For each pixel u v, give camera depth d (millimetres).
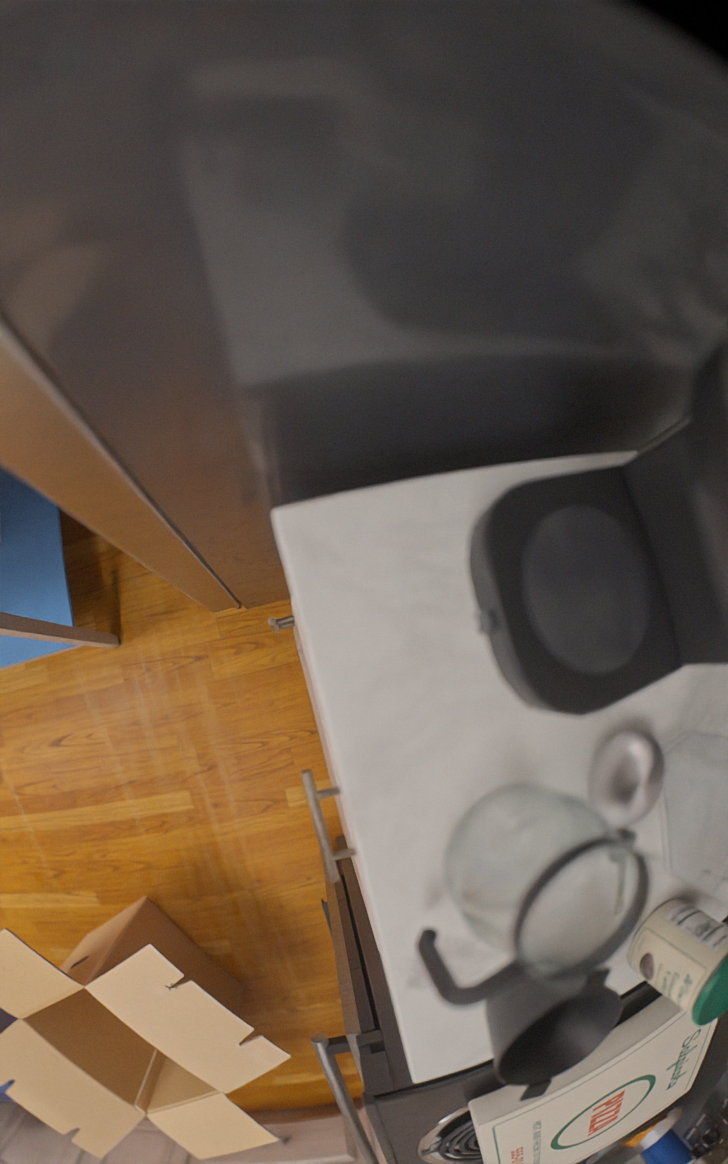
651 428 446
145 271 153
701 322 205
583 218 132
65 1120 531
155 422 283
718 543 105
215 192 118
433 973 233
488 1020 279
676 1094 214
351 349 253
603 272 174
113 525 437
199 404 278
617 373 305
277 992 1155
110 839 1201
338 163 112
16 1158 547
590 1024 245
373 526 347
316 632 340
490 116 79
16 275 125
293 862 1198
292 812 1211
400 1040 385
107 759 1222
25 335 163
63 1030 756
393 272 185
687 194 85
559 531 298
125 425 275
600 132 70
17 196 86
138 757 1223
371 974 544
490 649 325
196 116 78
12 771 1216
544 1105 232
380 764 332
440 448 443
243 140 94
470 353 272
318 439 373
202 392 265
